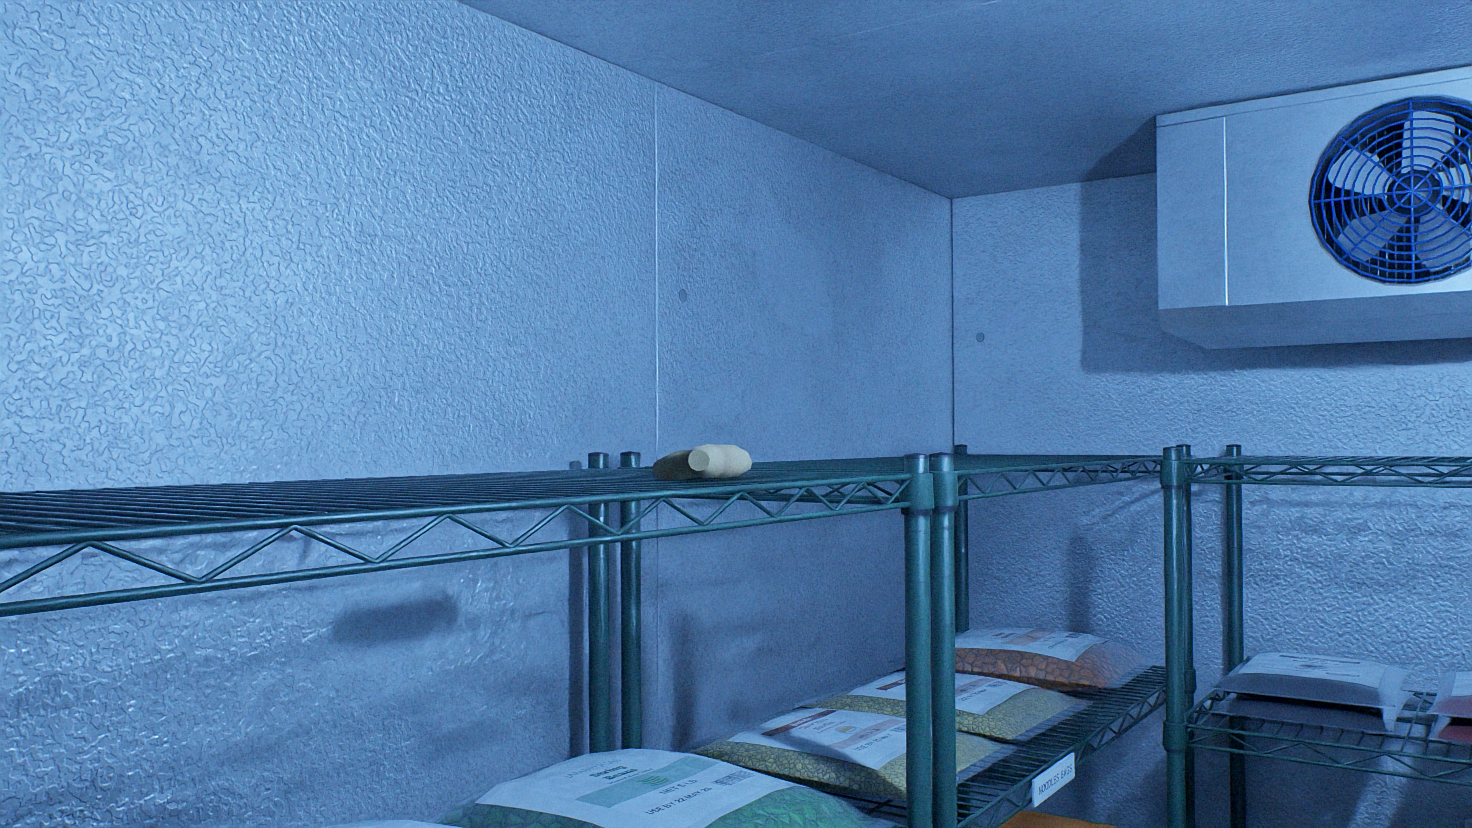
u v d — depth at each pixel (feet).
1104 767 7.222
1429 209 5.098
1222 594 6.837
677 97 5.330
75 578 3.101
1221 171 5.596
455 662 4.189
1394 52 4.883
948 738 3.949
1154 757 7.050
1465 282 5.024
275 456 3.599
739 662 5.685
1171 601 5.491
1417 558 6.274
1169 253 5.731
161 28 3.316
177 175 3.350
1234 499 6.636
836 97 5.487
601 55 4.864
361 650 3.854
